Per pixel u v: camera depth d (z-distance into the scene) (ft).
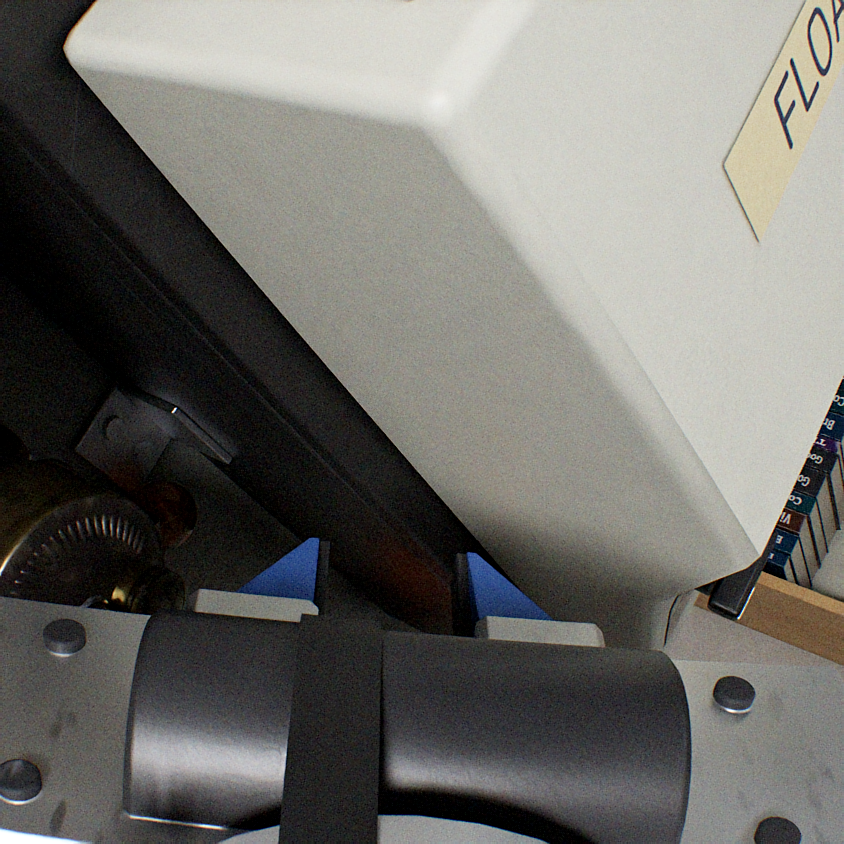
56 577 0.808
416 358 0.790
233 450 1.217
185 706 0.450
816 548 5.649
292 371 0.913
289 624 0.497
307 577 0.669
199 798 0.444
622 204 0.608
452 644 0.495
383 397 0.912
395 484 1.071
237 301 0.842
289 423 0.967
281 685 0.460
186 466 1.343
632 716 0.468
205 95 0.594
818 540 5.644
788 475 0.835
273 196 0.669
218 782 0.444
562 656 0.494
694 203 0.659
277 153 0.613
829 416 5.527
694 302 0.682
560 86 0.550
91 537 0.828
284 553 1.536
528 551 1.113
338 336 0.836
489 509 1.048
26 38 0.633
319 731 0.433
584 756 0.458
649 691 0.478
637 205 0.618
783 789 0.498
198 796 0.444
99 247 0.798
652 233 0.634
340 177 0.600
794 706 0.549
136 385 1.188
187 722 0.447
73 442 1.196
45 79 0.654
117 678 0.514
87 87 0.680
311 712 0.441
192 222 0.784
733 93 0.666
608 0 0.562
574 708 0.468
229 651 0.469
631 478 0.776
